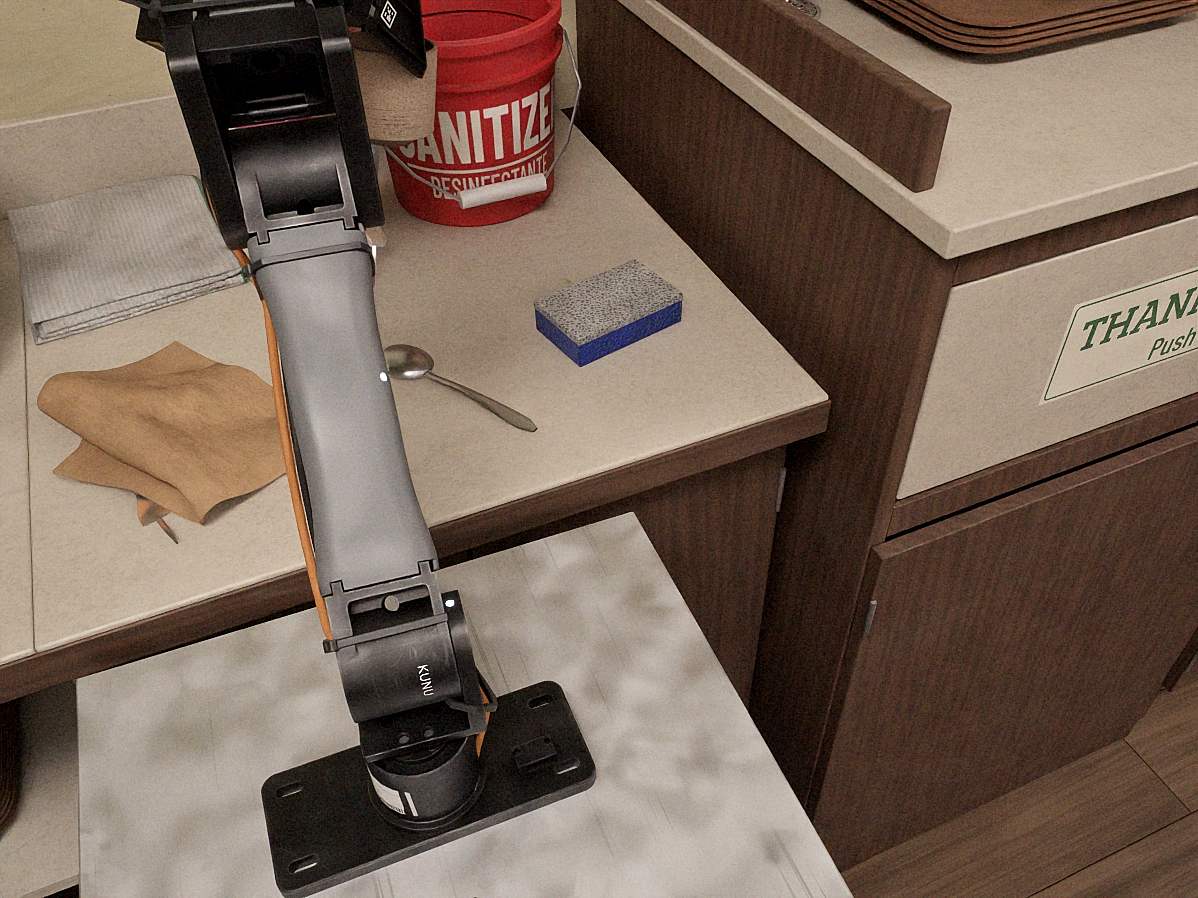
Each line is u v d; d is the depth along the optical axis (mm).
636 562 725
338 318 529
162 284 964
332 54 490
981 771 1421
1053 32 879
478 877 562
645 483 825
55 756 1075
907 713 1181
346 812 581
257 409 849
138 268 991
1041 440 949
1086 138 788
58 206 1059
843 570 1001
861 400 878
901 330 793
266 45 486
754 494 954
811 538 1046
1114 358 909
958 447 898
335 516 515
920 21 903
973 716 1273
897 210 744
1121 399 962
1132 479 1031
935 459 896
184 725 636
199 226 1051
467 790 574
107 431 790
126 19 1044
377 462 523
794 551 1093
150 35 653
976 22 858
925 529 954
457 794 566
